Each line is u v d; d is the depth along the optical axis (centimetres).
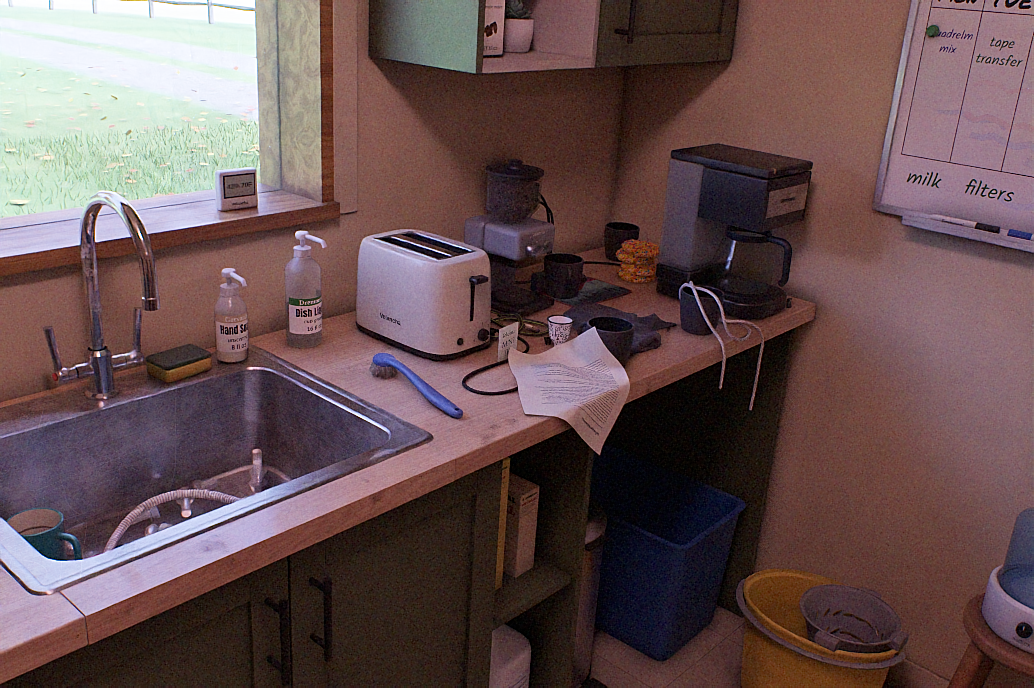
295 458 180.2
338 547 143.8
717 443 263.8
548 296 229.1
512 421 167.0
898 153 216.8
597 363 188.4
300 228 198.7
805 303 236.6
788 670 227.1
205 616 129.2
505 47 202.6
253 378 181.5
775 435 252.6
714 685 245.3
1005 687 229.5
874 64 217.1
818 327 240.5
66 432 158.4
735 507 259.2
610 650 255.4
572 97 248.6
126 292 175.0
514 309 213.5
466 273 186.2
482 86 224.5
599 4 199.7
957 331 218.2
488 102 227.4
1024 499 216.8
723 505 261.7
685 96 250.6
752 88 237.8
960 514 227.3
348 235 208.3
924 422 228.0
